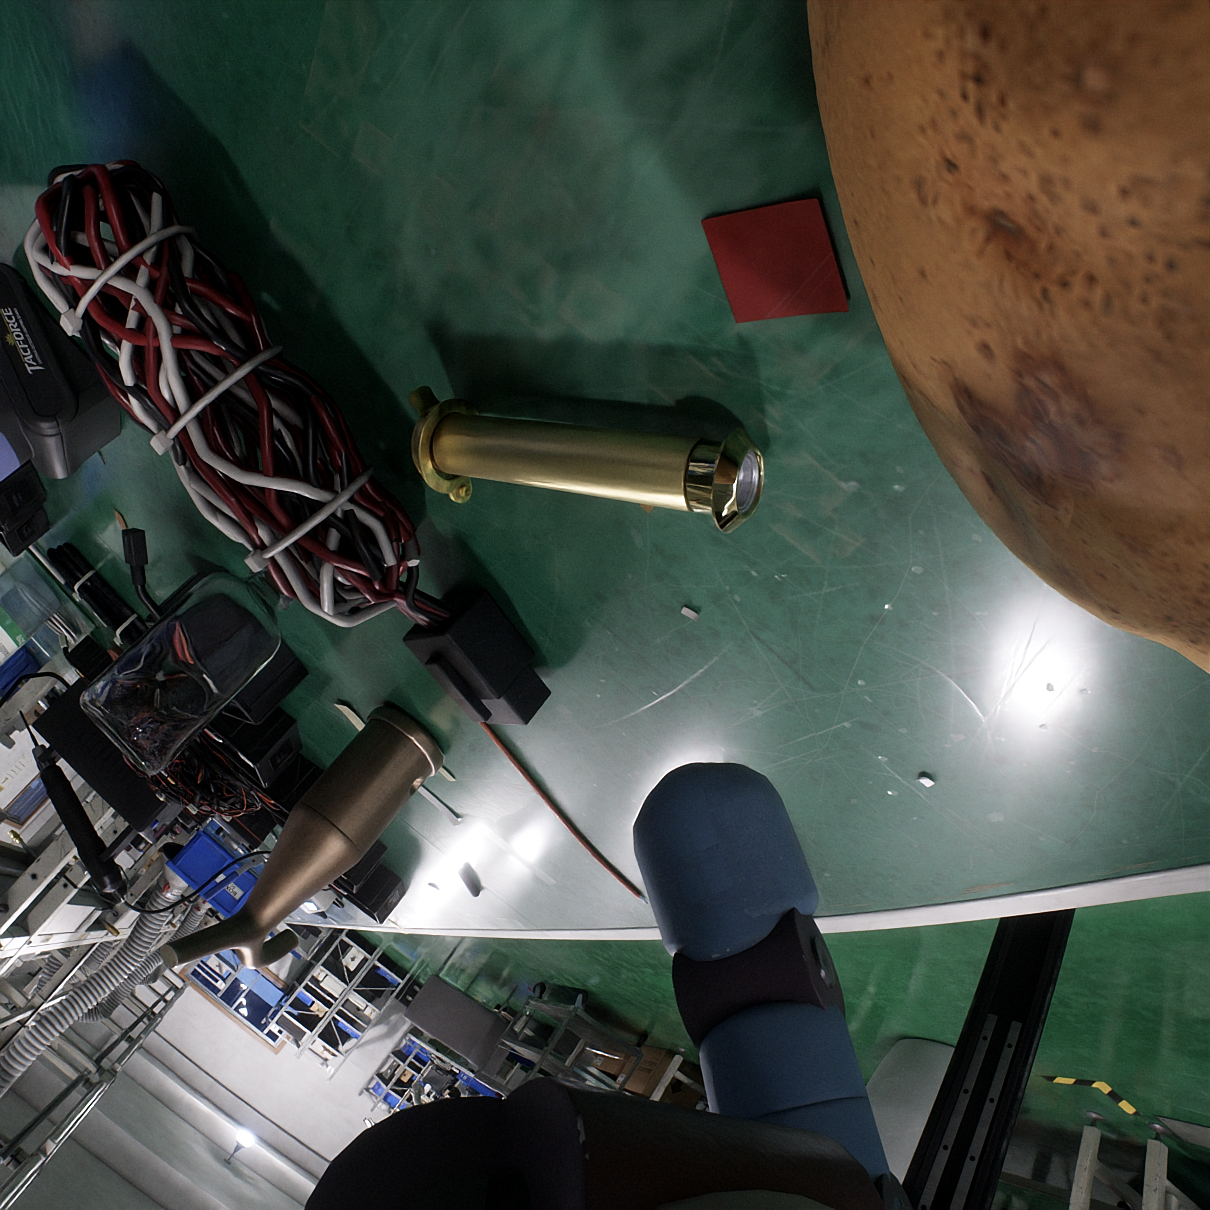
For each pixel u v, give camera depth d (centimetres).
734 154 10.9
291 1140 990.4
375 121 13.9
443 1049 837.0
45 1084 547.0
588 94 11.4
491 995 732.2
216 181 17.6
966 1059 67.2
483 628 23.6
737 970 8.3
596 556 19.8
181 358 18.1
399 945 863.9
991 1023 69.0
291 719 48.4
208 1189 573.6
